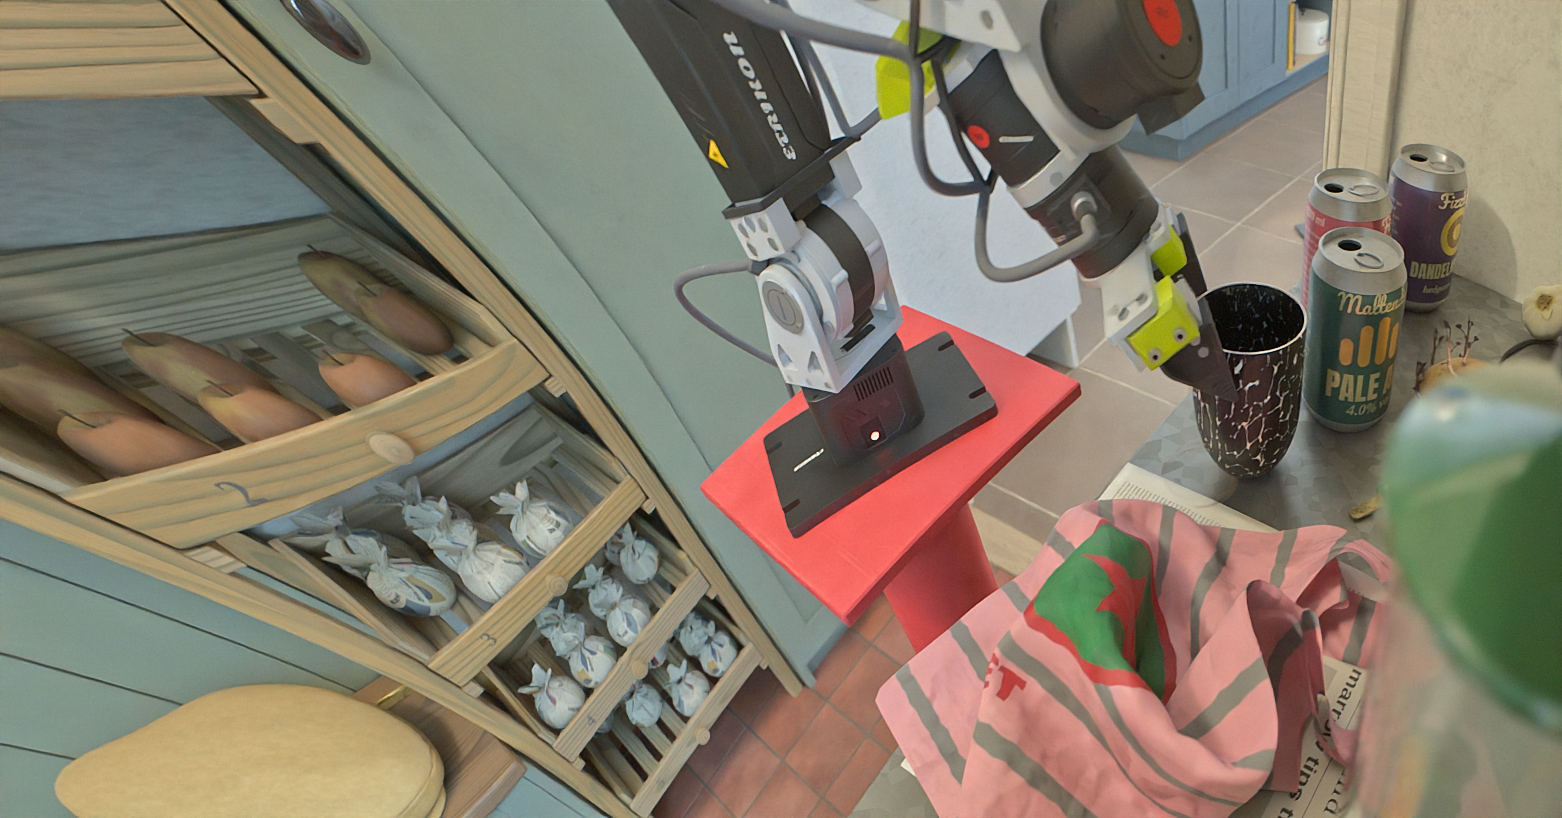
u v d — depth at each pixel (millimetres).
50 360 691
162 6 566
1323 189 448
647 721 1255
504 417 976
